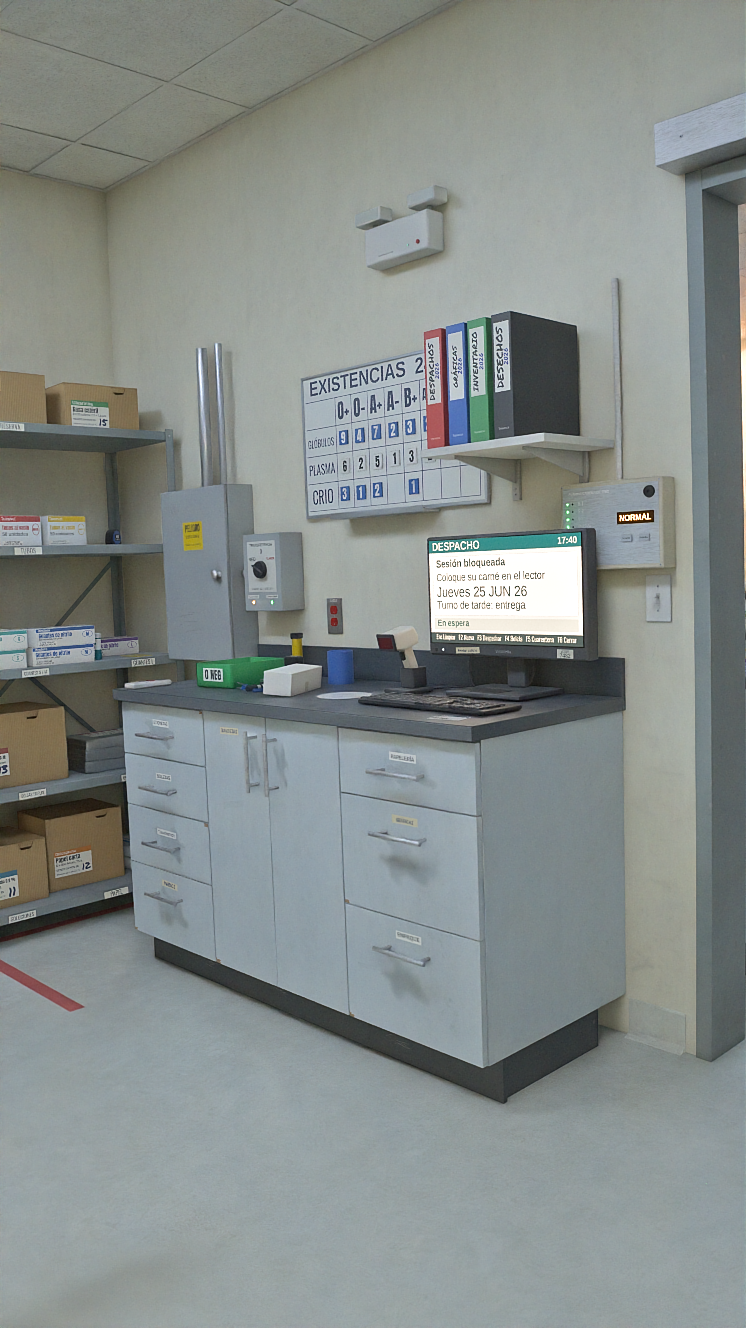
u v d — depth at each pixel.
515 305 2.894
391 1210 2.076
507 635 2.840
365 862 2.654
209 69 3.293
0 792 3.657
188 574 3.895
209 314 3.881
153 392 4.183
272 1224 2.042
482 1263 1.901
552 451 2.675
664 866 2.709
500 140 2.880
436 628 3.021
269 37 3.107
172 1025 2.991
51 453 4.204
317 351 3.480
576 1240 1.955
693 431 2.536
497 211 2.909
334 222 3.372
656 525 2.575
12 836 3.855
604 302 2.694
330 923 2.771
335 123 3.331
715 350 2.525
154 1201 2.131
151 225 4.102
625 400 2.676
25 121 3.610
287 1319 1.770
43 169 4.050
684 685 2.626
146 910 3.429
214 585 3.786
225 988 3.252
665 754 2.681
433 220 3.017
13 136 3.736
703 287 2.484
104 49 3.131
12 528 3.672
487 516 3.029
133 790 3.422
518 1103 2.482
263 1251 1.958
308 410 3.517
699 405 2.519
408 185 3.134
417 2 2.939
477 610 2.907
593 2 2.633
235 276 3.755
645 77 2.551
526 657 2.805
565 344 2.711
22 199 4.074
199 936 3.220
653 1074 2.594
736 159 2.395
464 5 2.925
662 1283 1.821
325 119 3.362
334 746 2.701
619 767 2.758
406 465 3.220
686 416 2.559
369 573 3.393
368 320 3.301
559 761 2.578
